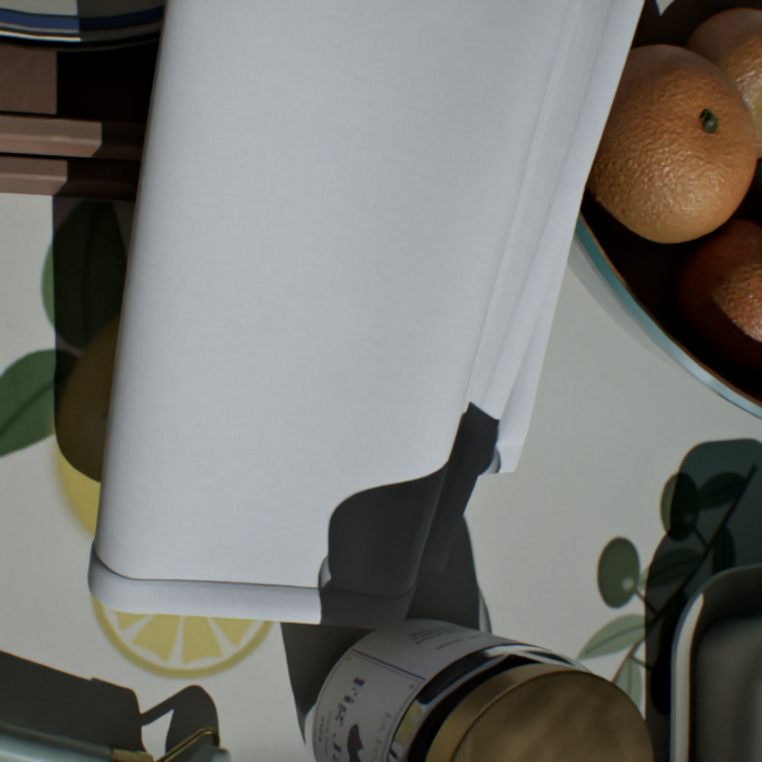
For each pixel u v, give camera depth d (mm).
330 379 281
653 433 399
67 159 325
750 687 354
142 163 255
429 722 279
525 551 377
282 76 246
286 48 243
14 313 334
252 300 266
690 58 341
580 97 271
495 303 293
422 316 273
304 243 265
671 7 393
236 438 281
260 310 269
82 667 327
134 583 290
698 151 332
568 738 257
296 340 275
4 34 307
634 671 385
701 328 364
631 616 388
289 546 299
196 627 339
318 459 289
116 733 327
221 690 339
